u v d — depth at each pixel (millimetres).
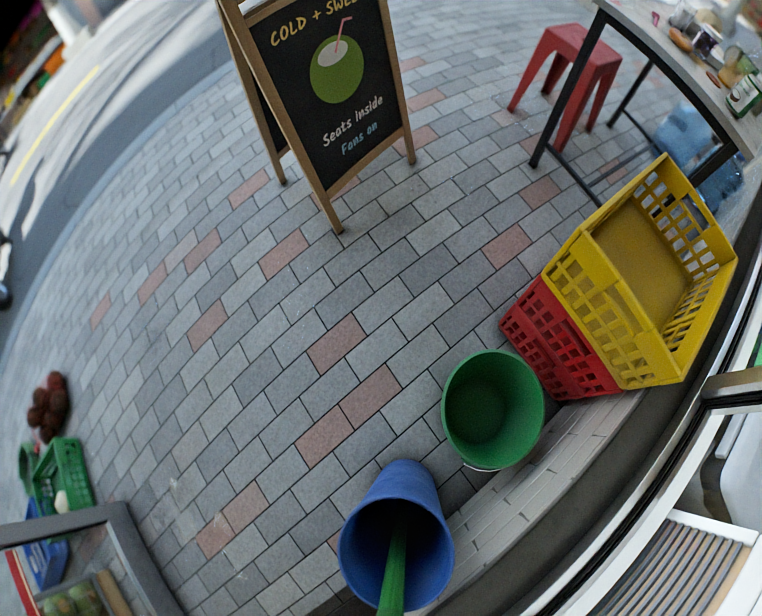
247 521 840
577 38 784
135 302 876
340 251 1010
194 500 818
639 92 1418
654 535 567
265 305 952
